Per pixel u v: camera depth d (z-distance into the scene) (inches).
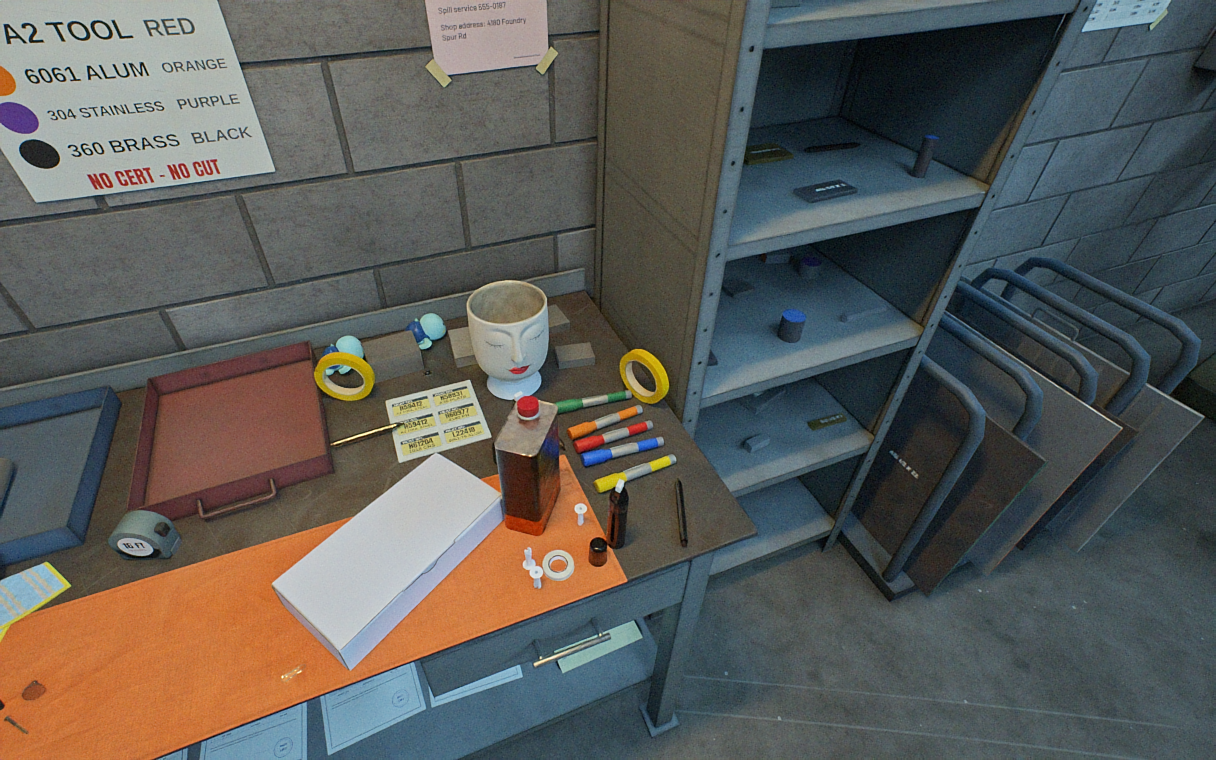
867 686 63.49
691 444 43.84
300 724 53.99
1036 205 79.07
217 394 47.72
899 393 58.24
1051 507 69.69
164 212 42.34
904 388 58.00
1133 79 70.95
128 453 43.29
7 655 32.59
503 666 39.05
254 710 30.32
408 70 42.47
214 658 32.27
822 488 74.24
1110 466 66.54
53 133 37.41
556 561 36.62
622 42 42.48
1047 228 83.18
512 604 34.53
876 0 35.29
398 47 41.37
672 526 38.54
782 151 50.01
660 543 37.60
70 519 36.92
